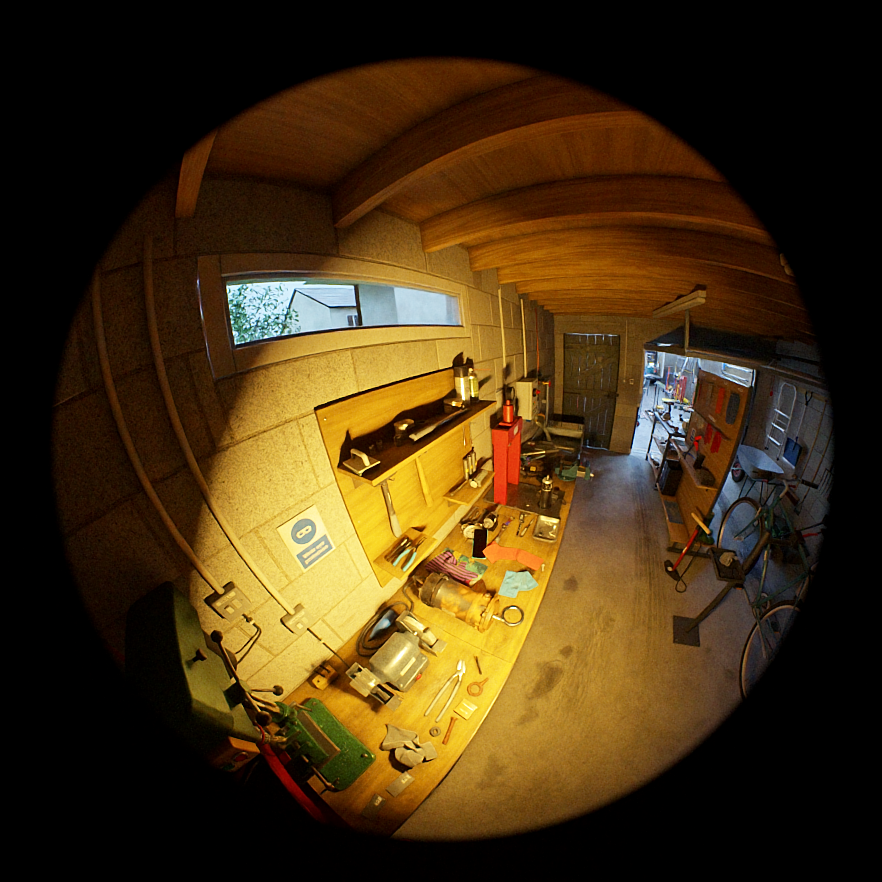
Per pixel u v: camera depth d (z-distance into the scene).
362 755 0.343
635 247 0.640
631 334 2.825
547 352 3.110
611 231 0.664
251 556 0.480
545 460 2.090
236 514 0.446
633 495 2.585
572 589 1.676
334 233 0.502
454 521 1.404
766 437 1.679
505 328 1.655
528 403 1.999
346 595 0.772
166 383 0.271
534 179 0.448
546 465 1.919
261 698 0.319
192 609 0.295
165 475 0.301
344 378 0.666
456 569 1.071
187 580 0.327
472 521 1.427
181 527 0.329
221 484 0.412
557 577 1.825
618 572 1.689
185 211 0.170
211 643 0.300
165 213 0.144
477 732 0.824
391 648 0.607
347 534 0.755
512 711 0.917
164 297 0.227
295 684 0.555
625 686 0.836
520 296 1.885
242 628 0.433
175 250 0.206
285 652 0.541
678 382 5.605
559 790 0.381
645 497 2.491
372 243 0.617
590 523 2.337
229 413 0.413
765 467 1.577
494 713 0.925
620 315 2.770
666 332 2.468
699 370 1.735
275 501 0.535
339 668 0.657
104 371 0.154
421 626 0.671
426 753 0.360
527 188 0.496
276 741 0.221
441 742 0.413
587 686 0.937
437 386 1.027
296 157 0.254
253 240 0.339
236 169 0.203
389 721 0.481
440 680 0.623
